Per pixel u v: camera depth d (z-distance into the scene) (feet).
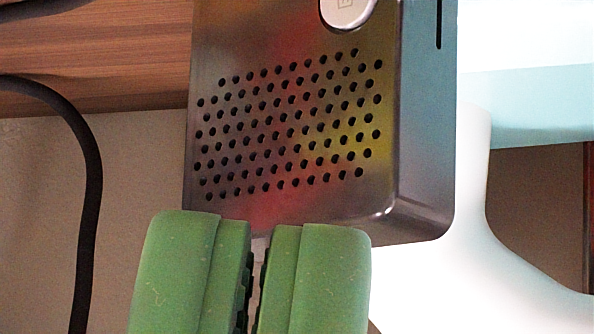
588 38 0.944
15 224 2.051
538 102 1.041
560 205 1.820
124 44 1.760
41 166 2.059
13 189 2.065
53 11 1.610
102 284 1.988
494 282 0.995
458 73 0.988
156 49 1.772
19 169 2.069
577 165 1.825
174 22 1.680
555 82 0.997
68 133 2.058
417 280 1.007
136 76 1.876
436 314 0.999
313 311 0.518
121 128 2.034
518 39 0.956
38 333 2.001
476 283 0.996
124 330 1.963
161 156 2.005
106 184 2.021
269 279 0.530
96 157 1.781
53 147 2.061
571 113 1.063
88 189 1.748
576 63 0.960
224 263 0.535
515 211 1.836
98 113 2.051
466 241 1.017
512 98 1.035
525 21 0.944
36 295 2.015
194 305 0.519
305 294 0.523
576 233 1.806
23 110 2.042
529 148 1.849
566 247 1.806
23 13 1.626
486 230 1.041
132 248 1.987
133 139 2.025
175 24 1.686
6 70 1.875
